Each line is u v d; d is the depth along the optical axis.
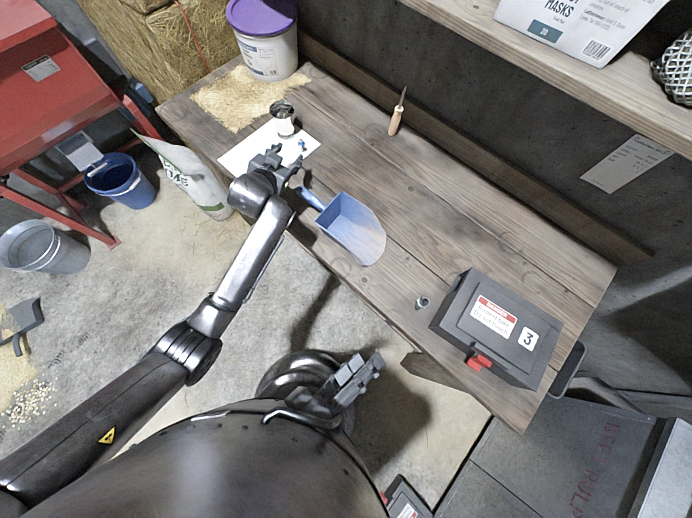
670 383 0.964
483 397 0.641
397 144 0.898
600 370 1.183
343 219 0.794
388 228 0.791
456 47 0.676
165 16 0.824
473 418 1.381
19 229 1.433
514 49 0.431
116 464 0.219
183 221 1.735
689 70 0.368
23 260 1.462
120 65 1.507
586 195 0.710
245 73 0.997
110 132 1.687
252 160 0.586
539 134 0.685
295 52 0.947
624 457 0.773
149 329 1.501
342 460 0.296
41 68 0.973
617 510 0.703
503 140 0.759
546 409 1.108
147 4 0.785
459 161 0.879
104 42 1.397
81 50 1.103
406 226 0.794
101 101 1.175
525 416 0.629
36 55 0.945
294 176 0.847
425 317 0.703
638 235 0.692
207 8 0.891
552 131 0.660
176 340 0.478
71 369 1.425
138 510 0.160
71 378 1.410
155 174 1.854
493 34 0.437
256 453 0.234
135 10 0.827
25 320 1.505
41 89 1.008
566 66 0.414
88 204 1.764
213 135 0.897
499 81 0.663
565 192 0.742
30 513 0.179
